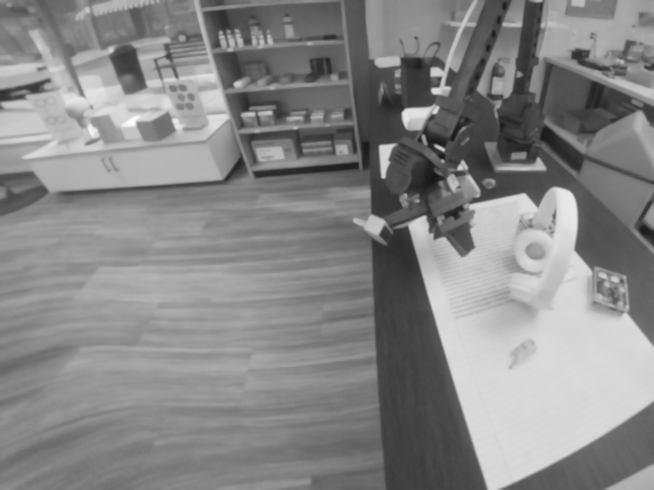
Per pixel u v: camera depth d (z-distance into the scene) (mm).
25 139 1804
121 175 1817
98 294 1108
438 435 244
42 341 891
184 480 613
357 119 2182
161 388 813
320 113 2065
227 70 1806
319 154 2274
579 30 2383
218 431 730
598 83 2712
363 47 2124
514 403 270
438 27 2156
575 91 2705
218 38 1690
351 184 2103
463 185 643
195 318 1109
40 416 721
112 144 1748
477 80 451
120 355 884
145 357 901
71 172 1695
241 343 1040
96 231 1492
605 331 337
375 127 938
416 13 2073
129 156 1763
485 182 654
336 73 1944
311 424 801
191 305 1164
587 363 302
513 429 245
